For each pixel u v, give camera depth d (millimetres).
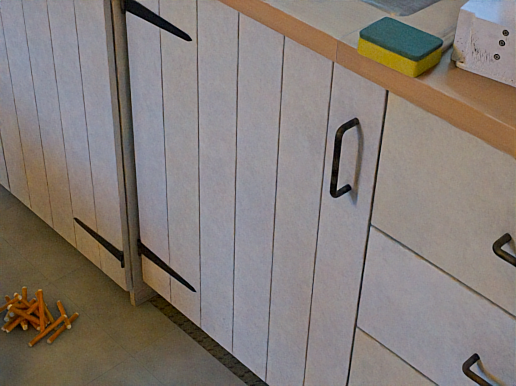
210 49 1497
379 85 1231
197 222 1763
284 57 1369
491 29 1150
